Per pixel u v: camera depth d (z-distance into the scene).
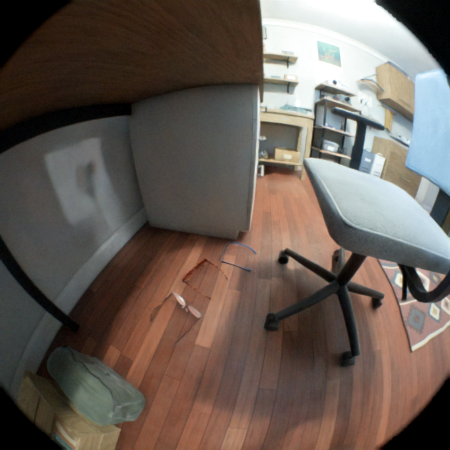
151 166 0.682
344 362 0.258
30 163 0.216
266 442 0.113
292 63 1.172
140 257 0.708
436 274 0.338
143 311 0.481
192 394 0.263
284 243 0.784
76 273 0.474
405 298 0.113
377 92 0.881
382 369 0.178
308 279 0.588
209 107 0.481
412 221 0.115
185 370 0.326
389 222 0.124
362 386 0.170
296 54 1.055
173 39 0.118
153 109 0.514
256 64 0.233
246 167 0.591
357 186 0.201
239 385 0.289
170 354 0.364
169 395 0.251
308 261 0.546
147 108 0.513
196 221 0.809
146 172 0.708
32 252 0.268
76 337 0.325
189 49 0.161
